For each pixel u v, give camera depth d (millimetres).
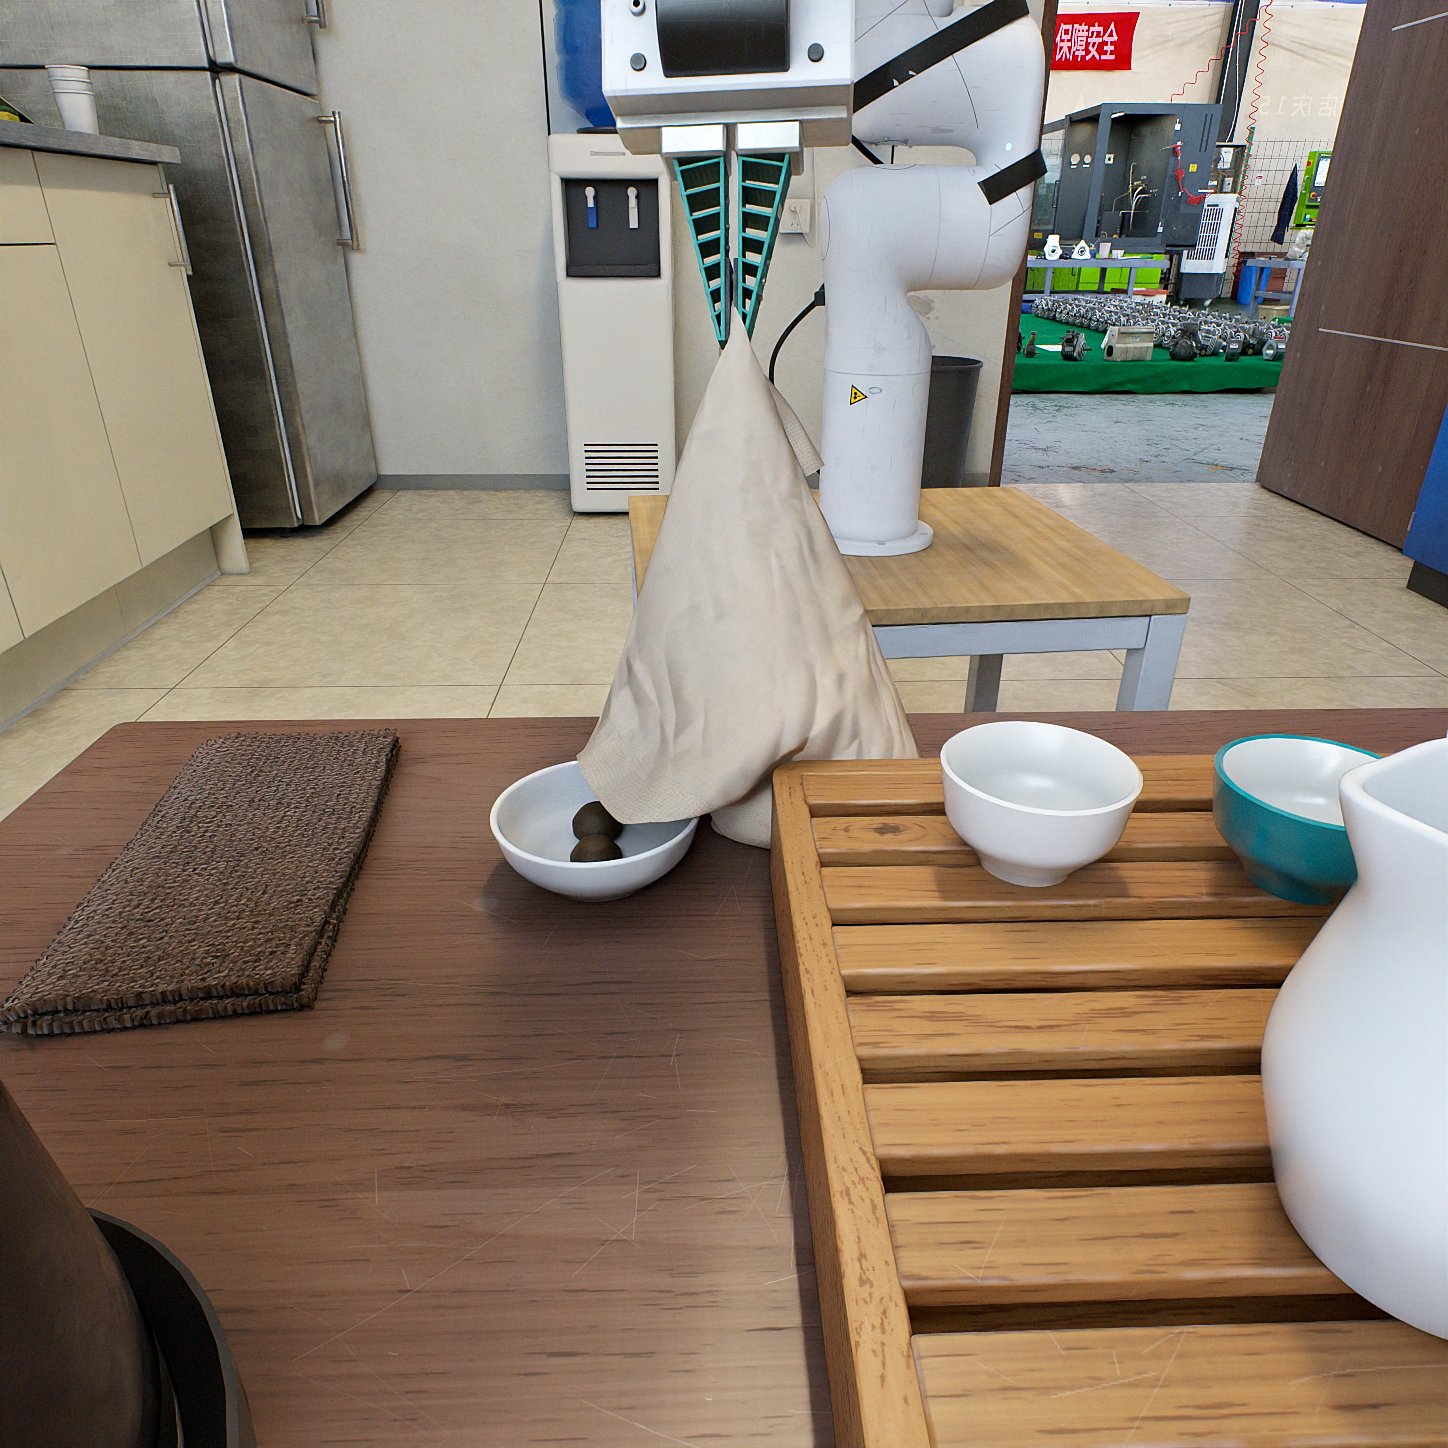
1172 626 827
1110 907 315
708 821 454
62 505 1750
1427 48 2560
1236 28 11852
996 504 1089
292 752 490
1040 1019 267
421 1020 339
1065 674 1924
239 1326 244
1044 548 938
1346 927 188
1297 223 12019
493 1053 325
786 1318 246
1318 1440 174
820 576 414
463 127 2822
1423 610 2262
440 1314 247
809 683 397
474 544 2700
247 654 1995
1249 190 12540
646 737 426
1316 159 11666
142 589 2114
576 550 2654
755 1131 298
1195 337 5332
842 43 373
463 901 399
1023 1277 201
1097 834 298
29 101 2262
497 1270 257
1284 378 3259
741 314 406
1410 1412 178
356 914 391
